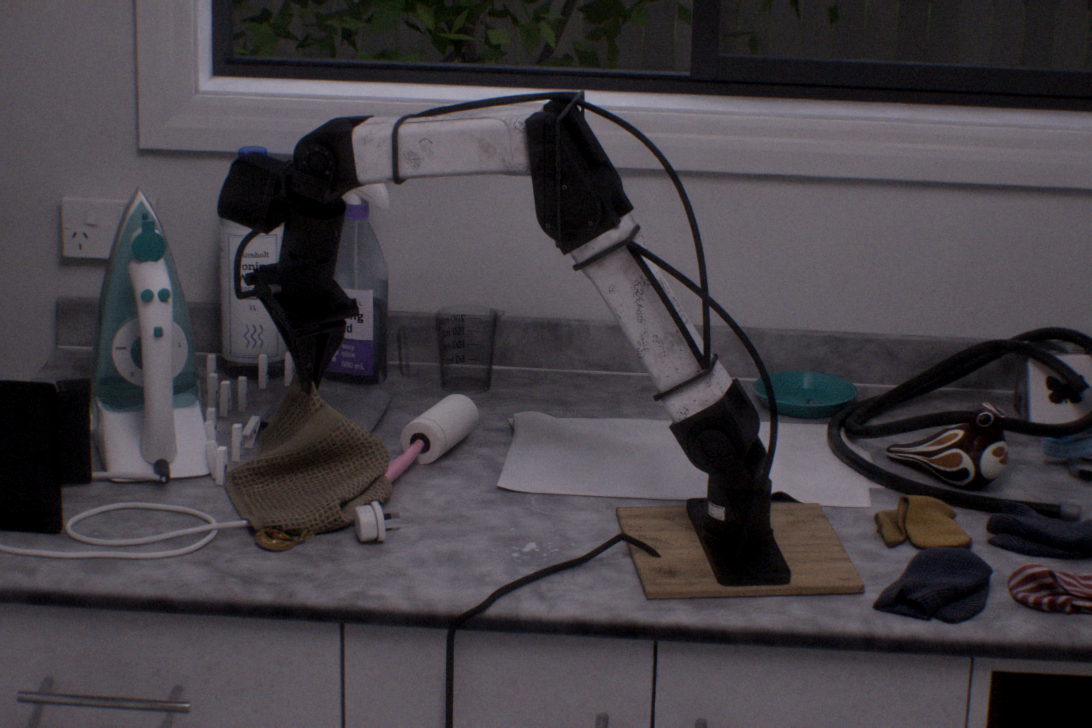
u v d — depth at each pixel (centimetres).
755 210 294.3
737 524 244.9
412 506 259.3
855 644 234.8
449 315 300.2
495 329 293.2
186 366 269.0
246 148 289.6
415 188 297.0
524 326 299.0
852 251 294.9
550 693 241.5
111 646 243.9
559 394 292.6
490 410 287.0
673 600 238.4
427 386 294.3
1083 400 277.1
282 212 251.6
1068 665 236.1
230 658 243.2
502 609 237.1
